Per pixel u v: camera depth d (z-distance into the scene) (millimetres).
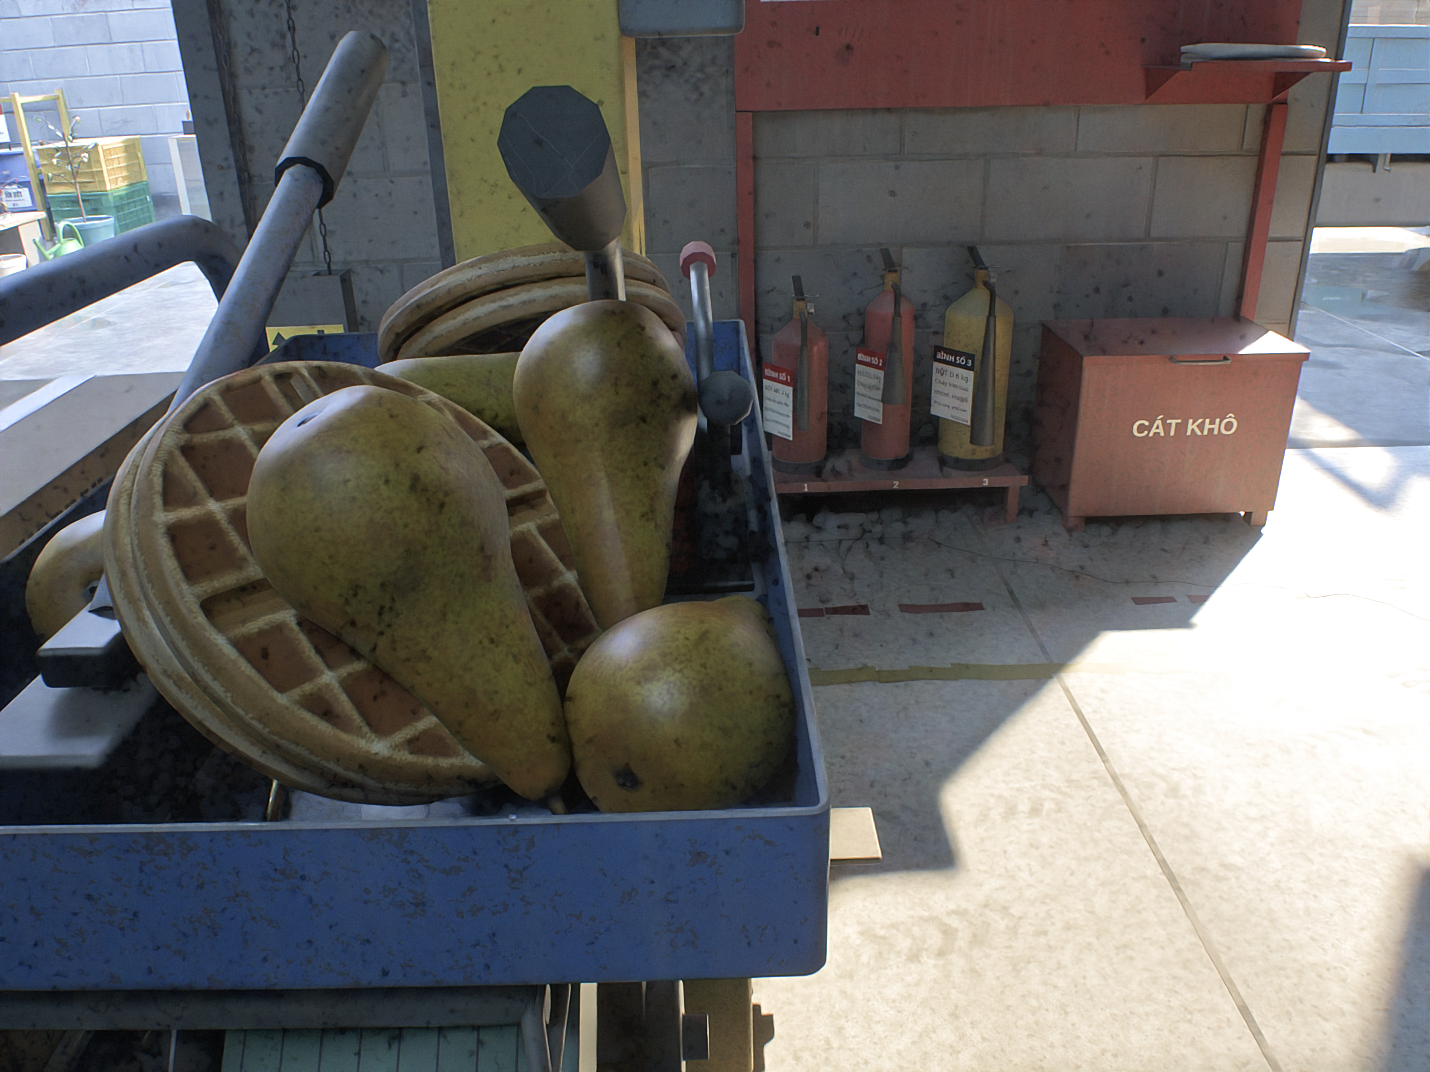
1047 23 2401
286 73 2442
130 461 354
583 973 306
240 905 294
